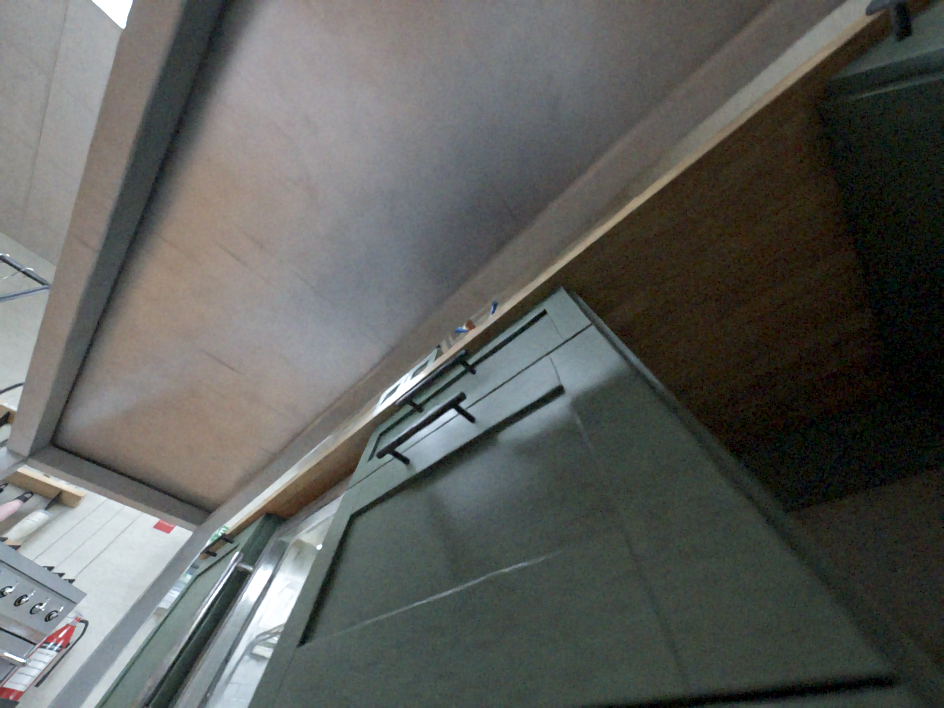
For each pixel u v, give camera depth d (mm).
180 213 273
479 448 316
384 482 408
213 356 358
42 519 1696
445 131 232
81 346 345
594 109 222
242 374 371
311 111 229
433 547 264
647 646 125
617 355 252
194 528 524
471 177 247
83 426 435
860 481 473
